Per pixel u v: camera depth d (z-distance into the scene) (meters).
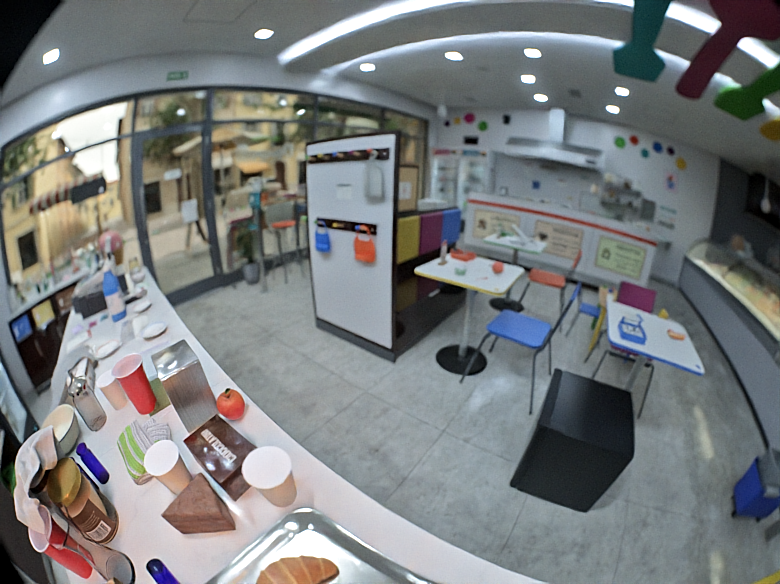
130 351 0.623
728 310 2.353
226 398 0.484
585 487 1.040
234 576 0.225
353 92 4.052
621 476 1.260
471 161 6.143
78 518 0.118
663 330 1.300
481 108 5.683
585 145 4.833
